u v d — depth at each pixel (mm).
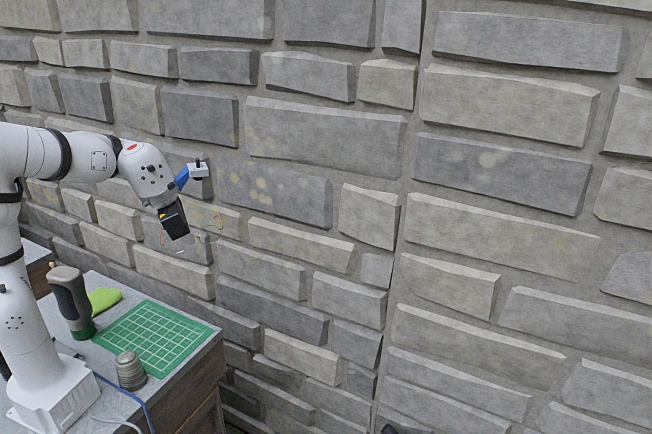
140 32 1038
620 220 677
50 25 1163
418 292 947
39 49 1239
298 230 1071
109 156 655
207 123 1038
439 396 1051
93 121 1280
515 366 909
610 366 807
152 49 1025
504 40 648
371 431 1251
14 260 719
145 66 1052
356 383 1208
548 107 661
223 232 1195
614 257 719
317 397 1321
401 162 861
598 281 750
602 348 792
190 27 943
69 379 746
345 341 1135
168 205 767
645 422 810
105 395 806
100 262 1638
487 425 1001
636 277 709
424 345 998
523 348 873
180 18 946
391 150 849
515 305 842
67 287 854
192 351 922
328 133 900
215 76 973
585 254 739
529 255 787
